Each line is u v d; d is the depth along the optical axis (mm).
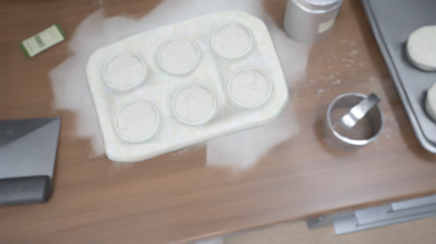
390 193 488
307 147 514
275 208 486
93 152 522
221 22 569
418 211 731
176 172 507
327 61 560
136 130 511
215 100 523
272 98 521
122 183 505
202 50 552
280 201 489
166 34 564
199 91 529
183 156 515
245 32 563
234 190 496
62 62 575
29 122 539
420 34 545
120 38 587
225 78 534
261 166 506
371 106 453
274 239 1333
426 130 515
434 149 481
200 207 490
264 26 563
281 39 576
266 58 544
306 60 562
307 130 522
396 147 509
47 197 490
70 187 505
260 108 516
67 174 512
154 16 599
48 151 518
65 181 509
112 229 484
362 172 499
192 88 531
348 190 491
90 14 605
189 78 536
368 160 504
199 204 491
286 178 499
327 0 490
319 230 1339
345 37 573
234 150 516
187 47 556
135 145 503
